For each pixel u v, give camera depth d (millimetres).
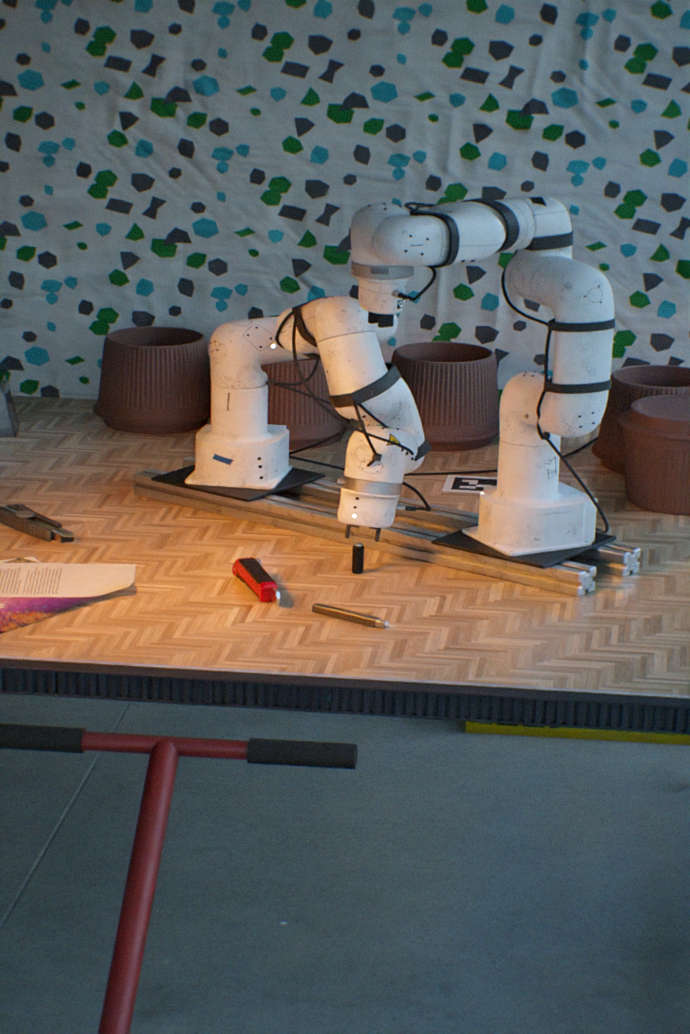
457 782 4541
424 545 3572
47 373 4413
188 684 3137
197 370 4201
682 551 3648
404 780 4546
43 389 4425
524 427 3466
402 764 4616
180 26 4150
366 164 4202
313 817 4383
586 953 3909
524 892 4112
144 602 3391
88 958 3863
